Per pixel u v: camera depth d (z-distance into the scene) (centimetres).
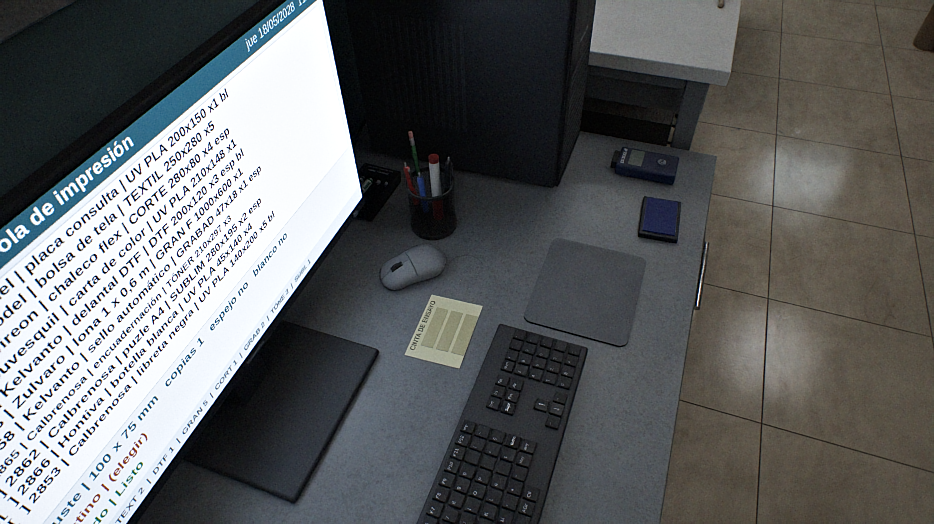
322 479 77.8
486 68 100.1
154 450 63.3
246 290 71.9
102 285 52.0
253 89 64.5
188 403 66.7
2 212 42.6
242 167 65.9
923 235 205.0
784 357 174.3
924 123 247.5
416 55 103.1
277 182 72.7
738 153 238.1
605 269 99.9
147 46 74.8
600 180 115.8
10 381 46.0
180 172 57.4
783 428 159.6
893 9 314.8
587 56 108.1
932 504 145.1
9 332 45.0
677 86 119.7
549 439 78.7
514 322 93.7
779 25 307.0
